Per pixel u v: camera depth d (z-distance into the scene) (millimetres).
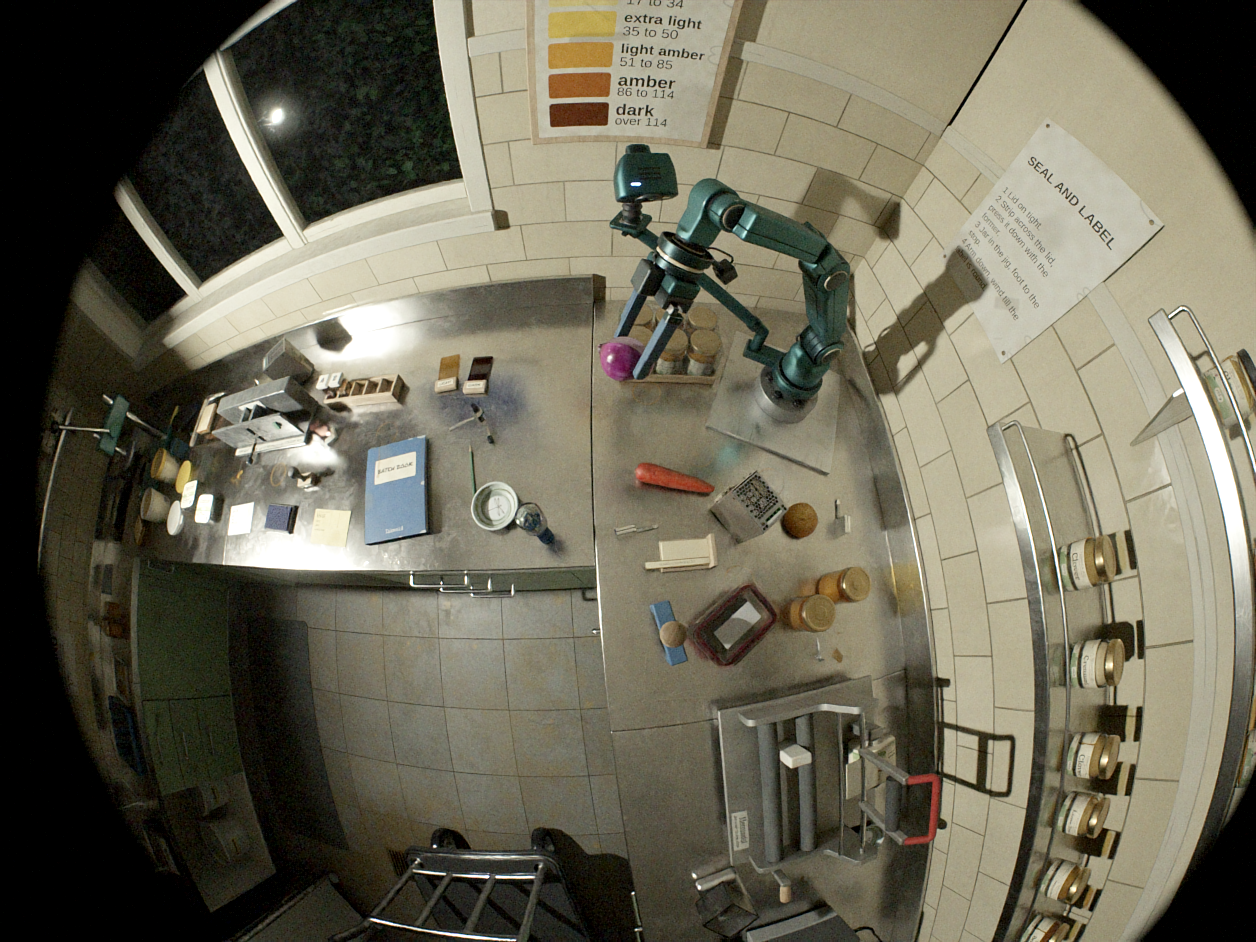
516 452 716
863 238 694
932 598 651
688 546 685
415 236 545
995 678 464
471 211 551
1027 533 279
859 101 367
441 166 951
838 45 268
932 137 398
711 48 297
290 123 439
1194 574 137
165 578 575
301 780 899
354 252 516
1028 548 277
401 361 739
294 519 583
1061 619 251
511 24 214
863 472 827
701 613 677
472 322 799
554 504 697
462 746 1186
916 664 662
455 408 725
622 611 657
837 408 858
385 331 759
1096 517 302
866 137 439
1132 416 231
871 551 768
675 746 594
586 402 772
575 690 1346
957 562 588
